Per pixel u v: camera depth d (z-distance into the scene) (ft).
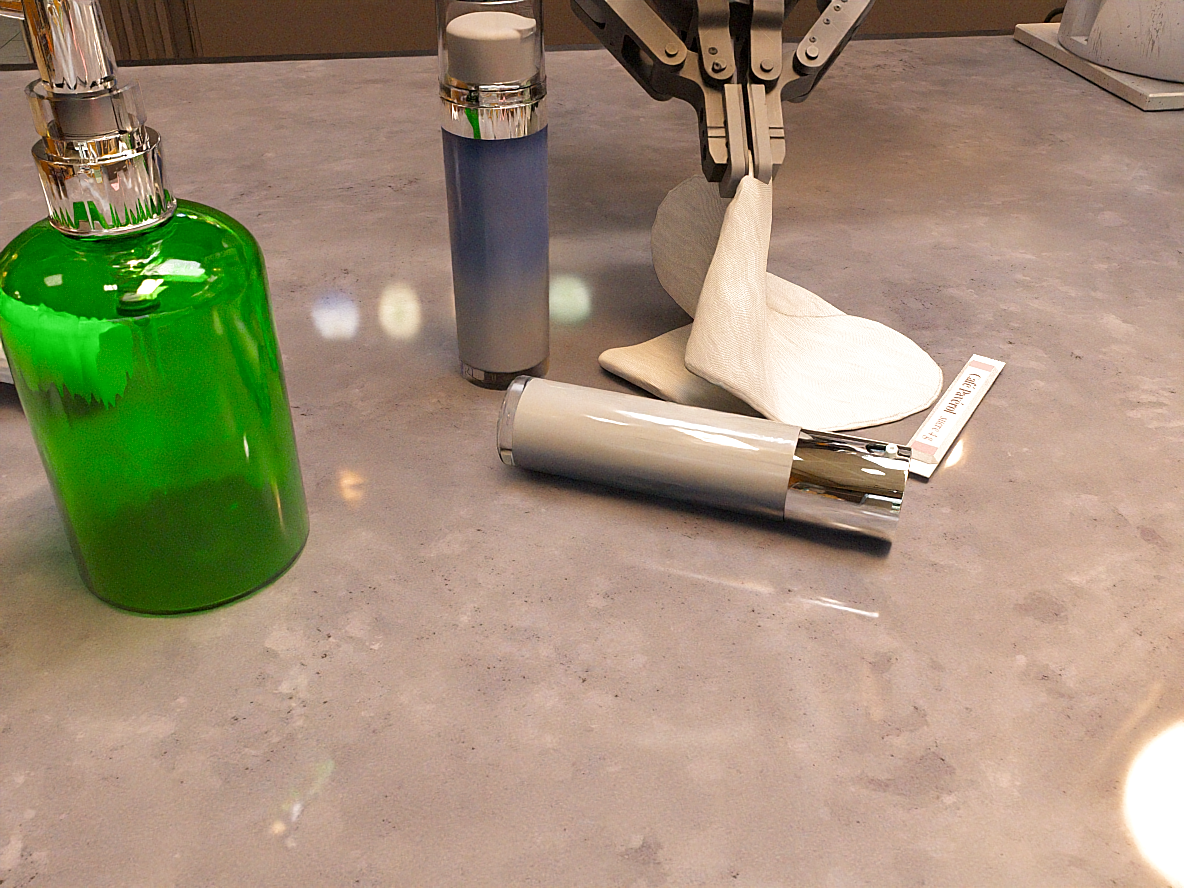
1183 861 0.911
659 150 2.291
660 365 1.516
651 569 1.206
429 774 0.977
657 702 1.048
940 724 1.029
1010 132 2.406
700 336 1.344
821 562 1.218
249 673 1.074
